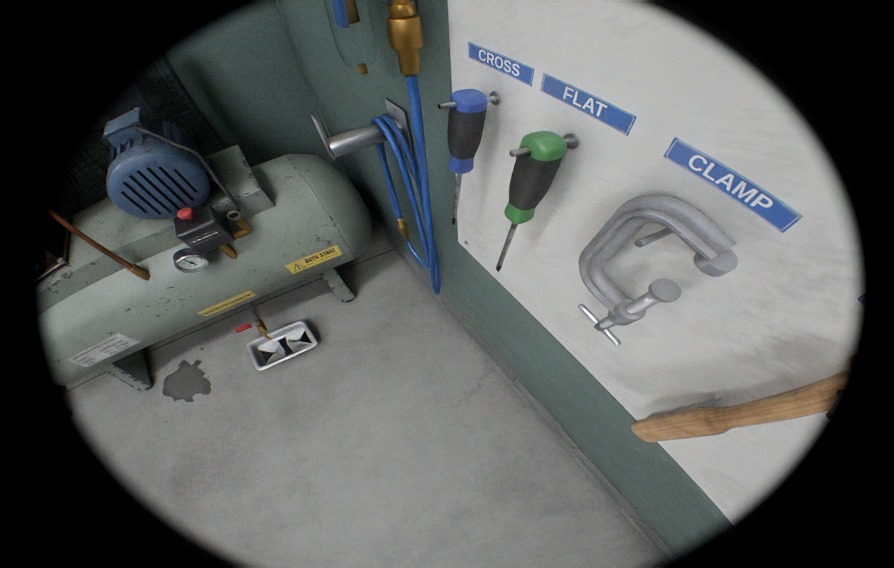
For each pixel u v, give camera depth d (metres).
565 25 0.200
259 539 0.849
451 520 0.882
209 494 0.920
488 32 0.260
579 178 0.289
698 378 0.305
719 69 0.145
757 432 0.268
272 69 0.898
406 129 0.567
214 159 0.864
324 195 0.879
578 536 0.841
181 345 1.208
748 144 0.160
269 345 1.199
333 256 0.988
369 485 0.941
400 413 1.057
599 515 0.869
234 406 1.079
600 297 0.301
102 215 0.771
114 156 0.610
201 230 0.690
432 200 0.700
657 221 0.205
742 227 0.192
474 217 0.525
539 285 0.478
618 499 0.855
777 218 0.170
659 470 0.538
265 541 0.847
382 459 0.982
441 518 0.886
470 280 0.814
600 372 0.478
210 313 0.941
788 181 0.153
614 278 0.331
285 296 1.313
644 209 0.205
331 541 0.853
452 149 0.342
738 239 0.199
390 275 1.349
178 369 1.155
